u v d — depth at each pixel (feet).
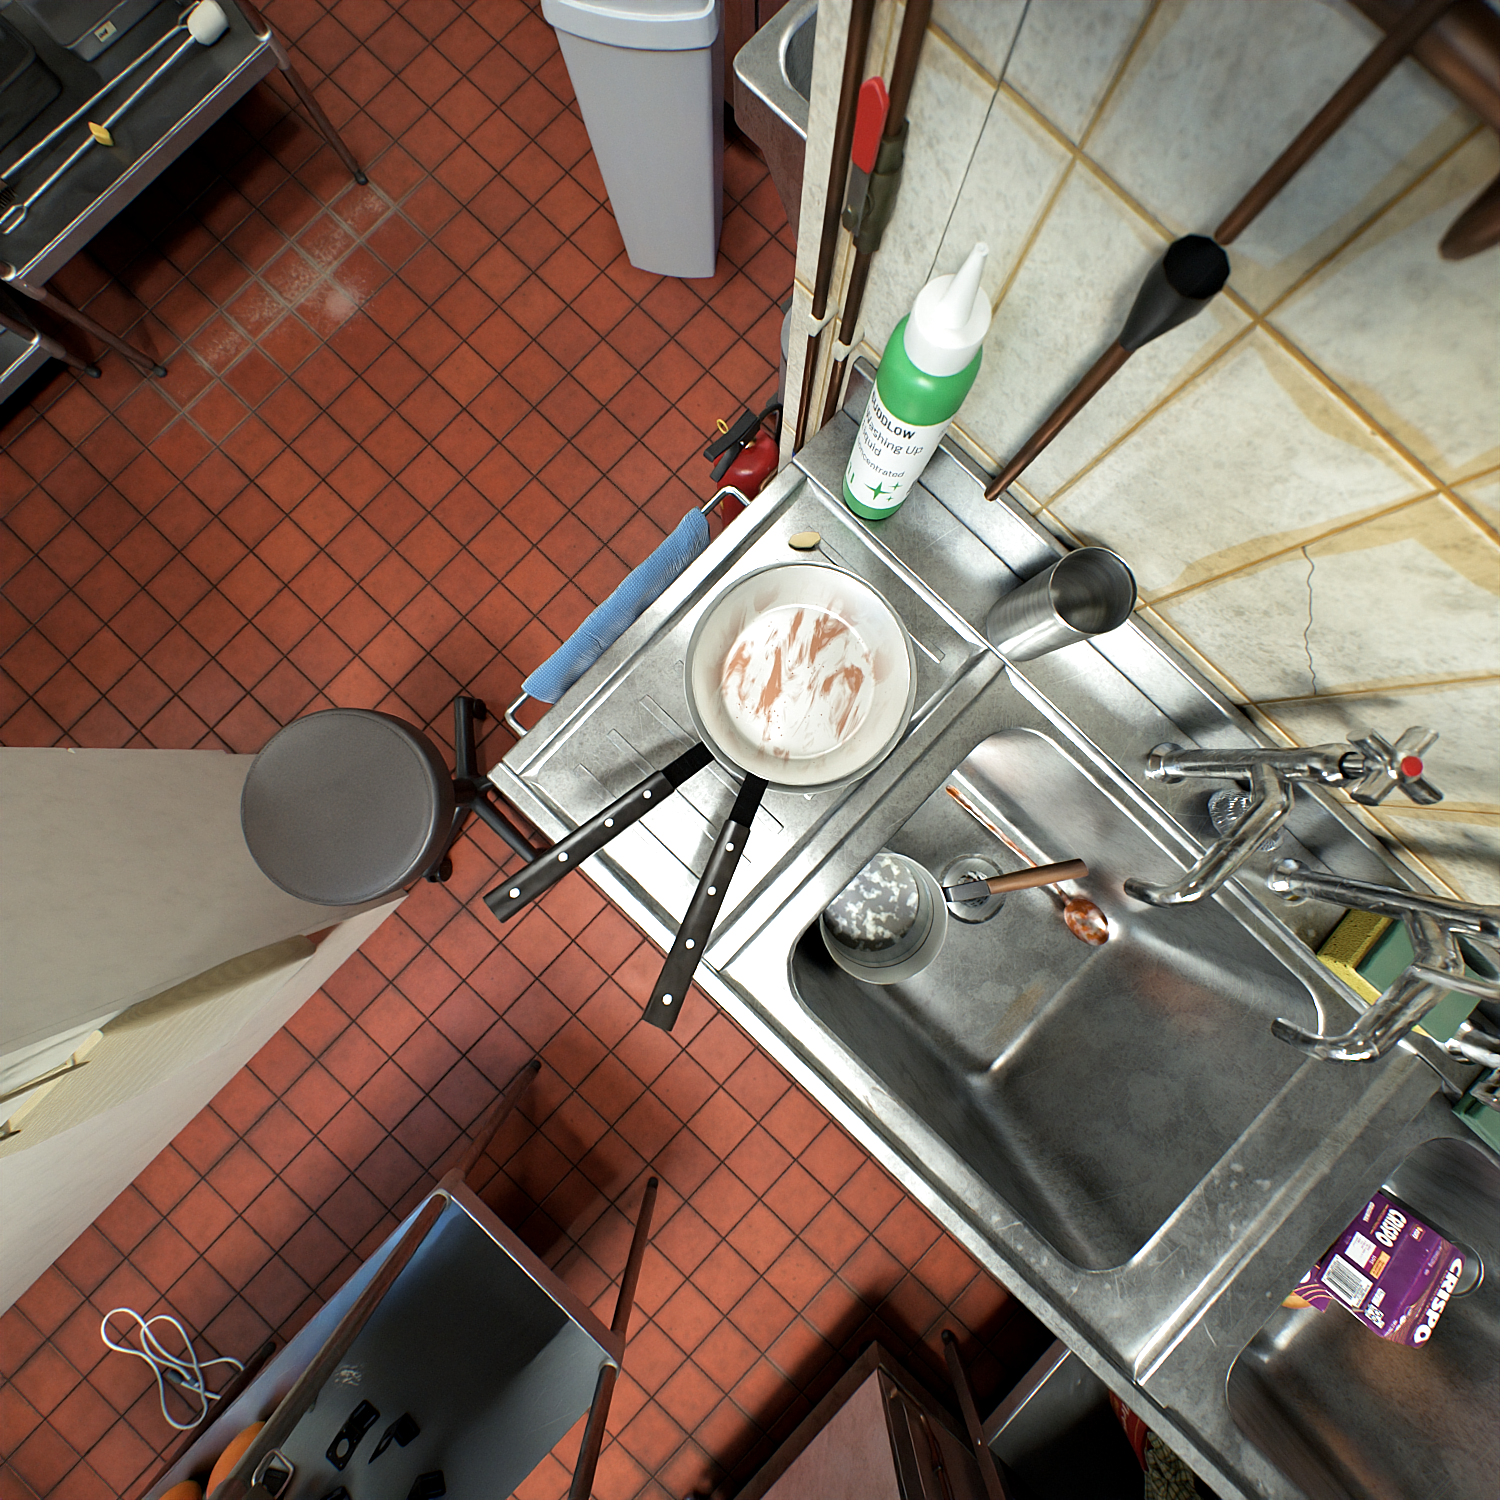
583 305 4.767
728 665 1.738
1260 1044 1.892
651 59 3.233
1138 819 1.779
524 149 4.827
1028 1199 1.943
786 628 1.740
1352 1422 2.321
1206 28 0.709
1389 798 1.440
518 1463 3.060
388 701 4.606
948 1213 1.678
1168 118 0.796
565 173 4.821
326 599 4.637
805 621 1.741
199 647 4.608
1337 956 1.656
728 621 1.662
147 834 3.217
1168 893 1.306
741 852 1.464
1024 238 1.059
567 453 4.711
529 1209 4.445
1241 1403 1.964
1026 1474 3.647
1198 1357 1.668
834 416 1.780
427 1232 2.913
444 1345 3.082
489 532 4.675
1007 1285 1.672
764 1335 4.422
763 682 1.737
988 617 1.743
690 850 1.752
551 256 4.788
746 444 3.120
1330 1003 1.758
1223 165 0.791
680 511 4.699
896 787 1.765
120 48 3.794
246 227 4.766
